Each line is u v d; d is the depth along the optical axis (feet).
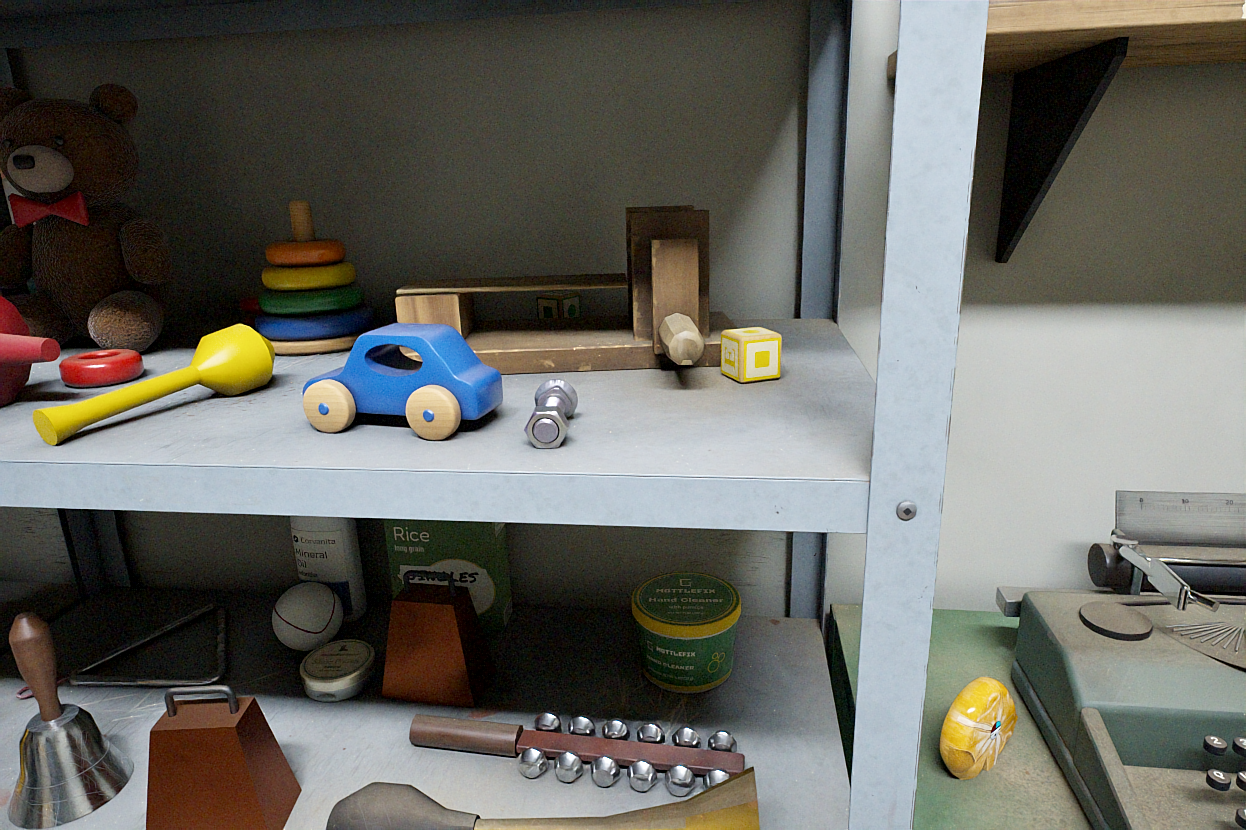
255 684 2.690
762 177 2.616
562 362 2.021
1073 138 2.019
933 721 2.307
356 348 1.559
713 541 3.019
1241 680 1.957
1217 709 1.918
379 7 2.558
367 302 2.937
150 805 1.987
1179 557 2.279
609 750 2.244
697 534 3.020
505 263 2.821
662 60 2.556
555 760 2.209
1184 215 2.473
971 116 1.096
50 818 2.111
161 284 2.593
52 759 2.122
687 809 1.826
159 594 3.310
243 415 1.743
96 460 1.481
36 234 2.452
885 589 1.317
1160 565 2.045
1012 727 2.144
